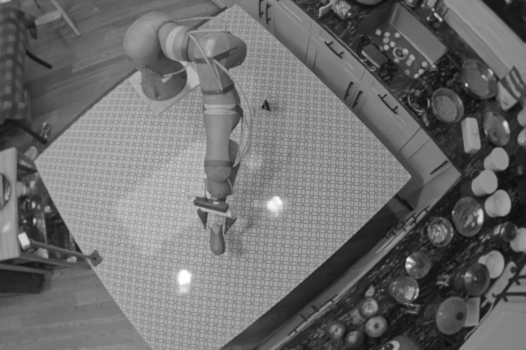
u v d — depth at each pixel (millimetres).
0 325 2125
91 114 1769
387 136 1984
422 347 1304
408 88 1621
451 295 1363
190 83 1797
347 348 1315
